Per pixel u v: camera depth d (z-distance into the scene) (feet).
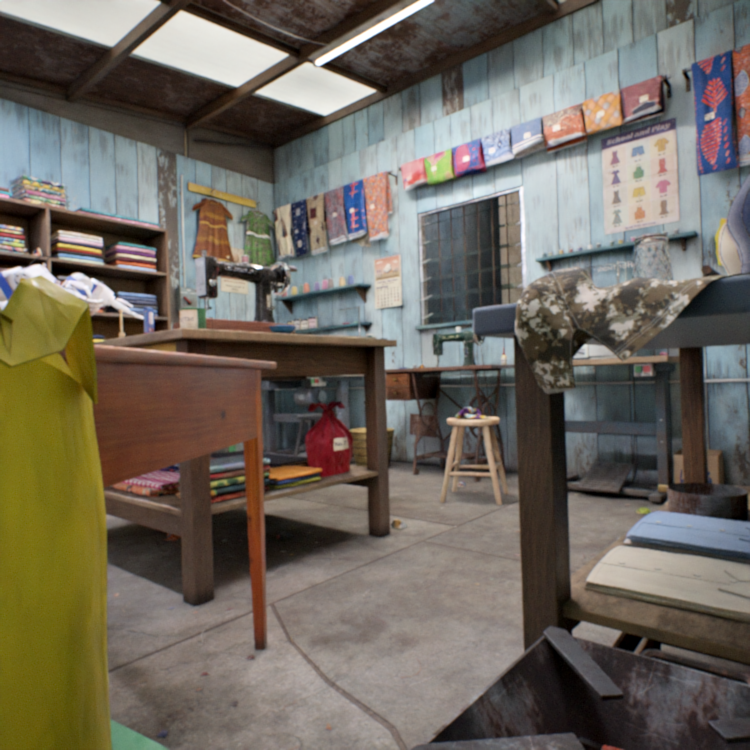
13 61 12.122
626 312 2.390
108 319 13.574
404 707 3.788
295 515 9.367
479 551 7.131
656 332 2.279
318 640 4.809
